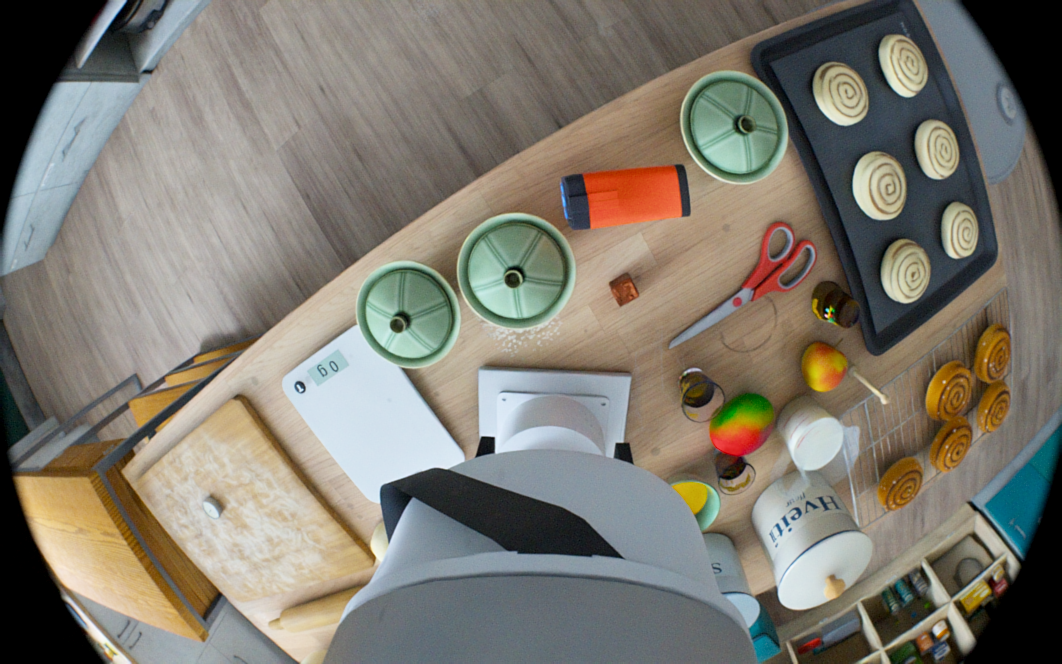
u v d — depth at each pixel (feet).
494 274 1.509
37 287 5.233
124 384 5.237
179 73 4.105
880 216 1.471
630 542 0.267
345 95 4.244
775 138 1.340
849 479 1.921
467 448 2.009
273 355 1.929
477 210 1.690
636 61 4.016
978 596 3.954
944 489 5.441
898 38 1.209
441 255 1.750
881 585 5.619
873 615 5.860
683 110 1.346
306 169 4.511
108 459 2.340
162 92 4.180
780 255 1.641
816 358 1.633
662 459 1.977
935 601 4.901
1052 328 4.380
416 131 4.355
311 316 1.858
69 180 3.989
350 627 0.188
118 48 3.364
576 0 3.838
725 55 1.440
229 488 2.154
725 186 1.604
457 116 4.293
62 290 5.200
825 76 1.329
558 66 4.084
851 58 1.357
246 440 2.028
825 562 1.513
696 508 1.966
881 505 1.909
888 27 1.273
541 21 3.935
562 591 0.176
